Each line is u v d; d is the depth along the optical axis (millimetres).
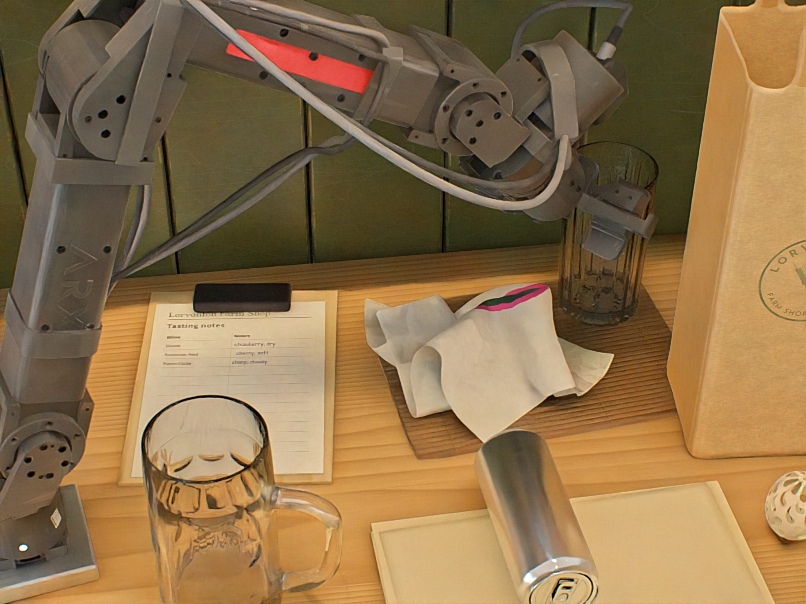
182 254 1380
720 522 1143
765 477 1193
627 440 1225
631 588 1094
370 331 1279
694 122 1366
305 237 1387
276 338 1312
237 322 1329
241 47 857
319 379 1272
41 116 942
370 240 1399
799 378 1158
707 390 1162
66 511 1142
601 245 1179
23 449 1029
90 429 1233
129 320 1339
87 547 1114
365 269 1395
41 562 1103
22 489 1042
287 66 954
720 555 1118
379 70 975
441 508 1167
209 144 1311
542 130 1081
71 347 1002
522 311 1242
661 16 1293
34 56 1237
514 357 1258
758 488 1184
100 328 1010
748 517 1161
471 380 1238
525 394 1254
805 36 971
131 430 1226
